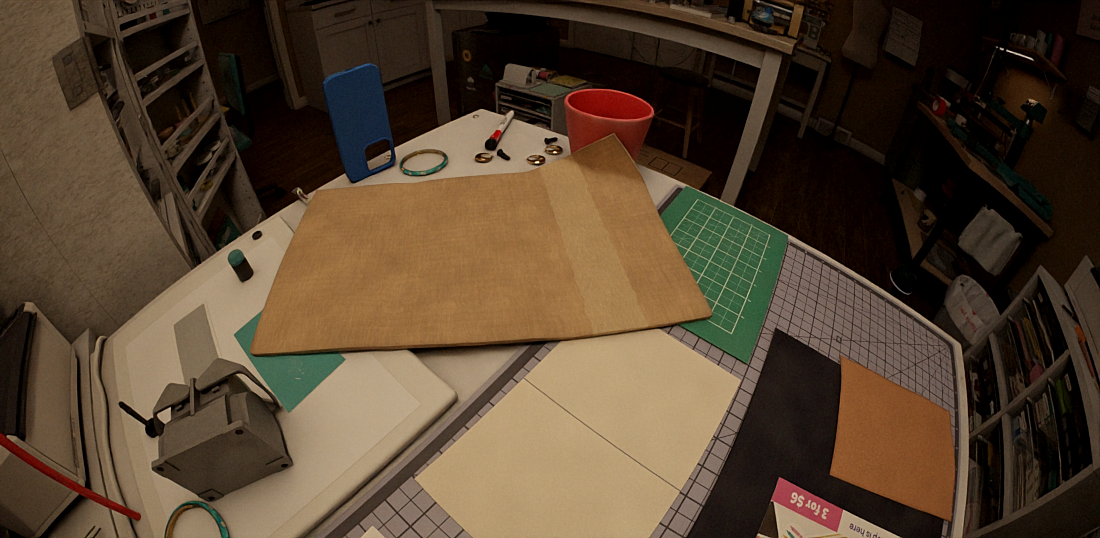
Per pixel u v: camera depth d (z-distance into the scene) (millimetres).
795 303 321
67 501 117
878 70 1985
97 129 222
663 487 212
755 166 1975
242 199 1168
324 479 203
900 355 263
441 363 286
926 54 1556
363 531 189
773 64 964
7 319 138
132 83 462
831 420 228
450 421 249
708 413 248
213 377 189
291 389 249
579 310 314
